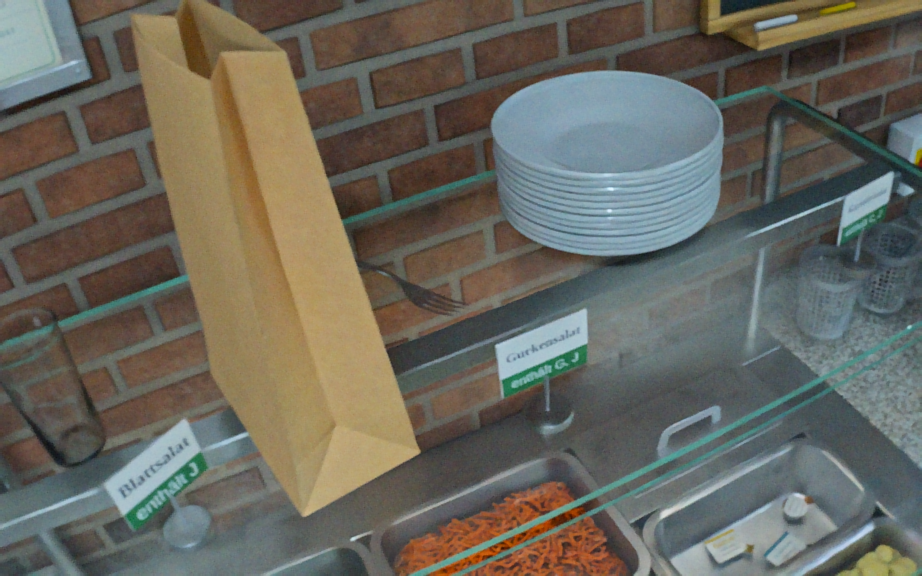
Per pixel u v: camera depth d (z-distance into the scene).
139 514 0.542
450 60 0.916
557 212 0.740
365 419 0.600
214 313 0.618
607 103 0.854
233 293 0.520
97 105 0.770
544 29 0.946
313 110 0.879
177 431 0.551
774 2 1.053
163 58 0.450
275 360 0.519
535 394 0.660
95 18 0.724
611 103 0.853
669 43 1.032
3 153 0.748
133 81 0.777
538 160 0.763
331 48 0.850
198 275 0.621
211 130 0.428
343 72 0.873
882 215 0.736
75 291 0.866
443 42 0.905
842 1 1.095
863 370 0.674
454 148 0.986
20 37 0.692
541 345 0.602
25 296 0.841
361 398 0.588
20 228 0.796
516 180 0.757
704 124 0.780
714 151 0.733
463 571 0.569
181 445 0.557
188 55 0.543
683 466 0.621
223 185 0.446
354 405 0.591
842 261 0.749
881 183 0.706
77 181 0.800
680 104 0.821
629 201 0.715
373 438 0.612
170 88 0.462
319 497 0.596
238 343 0.572
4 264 0.811
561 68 0.989
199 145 0.455
